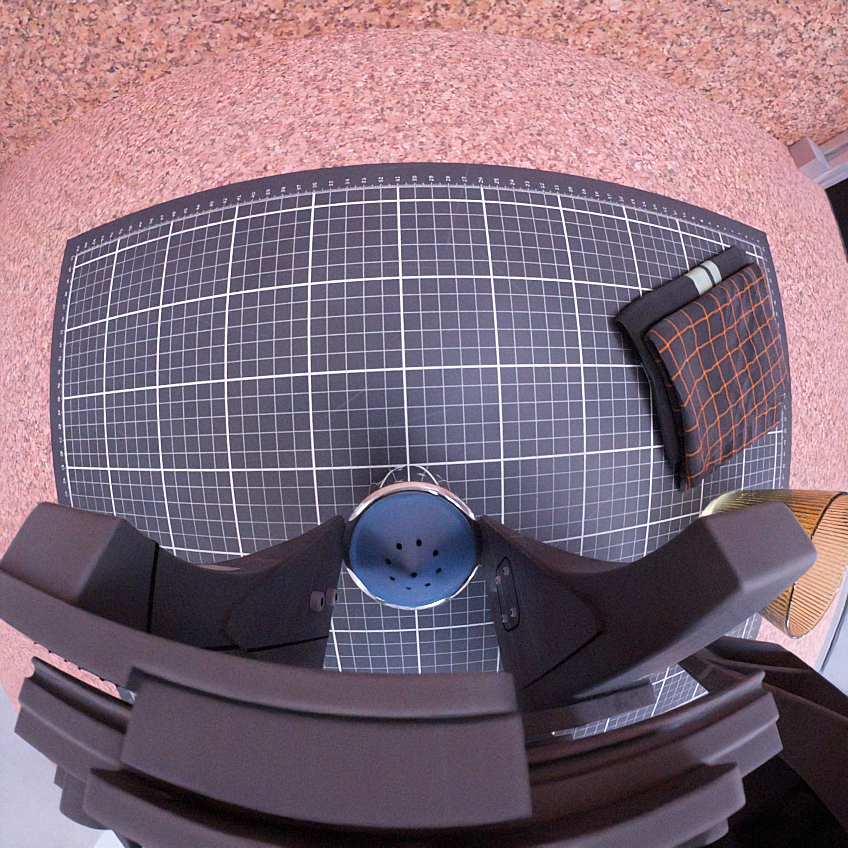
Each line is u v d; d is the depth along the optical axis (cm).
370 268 18.0
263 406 17.9
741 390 17.6
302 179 17.6
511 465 18.5
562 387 18.6
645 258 18.7
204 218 17.4
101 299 17.1
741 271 17.1
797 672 5.3
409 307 18.1
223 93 17.3
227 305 17.6
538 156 18.5
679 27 12.3
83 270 16.9
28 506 17.2
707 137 19.1
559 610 6.3
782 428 19.6
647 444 18.9
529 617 7.9
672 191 19.0
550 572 7.1
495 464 18.5
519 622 8.6
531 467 18.6
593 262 18.5
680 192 19.0
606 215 18.5
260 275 17.7
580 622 5.4
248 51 17.2
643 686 5.2
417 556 11.2
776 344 17.7
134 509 17.6
